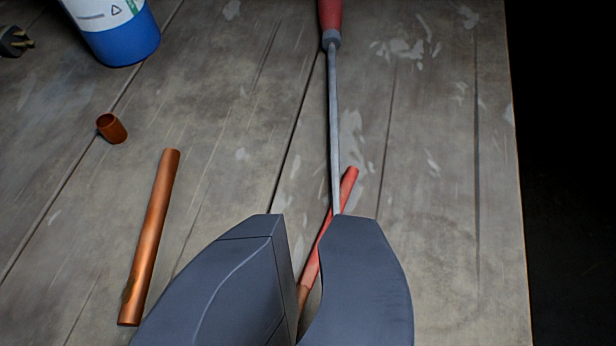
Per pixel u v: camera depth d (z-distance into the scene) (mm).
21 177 331
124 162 329
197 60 394
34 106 381
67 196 315
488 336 226
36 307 265
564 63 1540
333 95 324
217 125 341
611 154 1288
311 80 361
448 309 237
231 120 343
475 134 308
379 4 415
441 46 368
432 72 350
